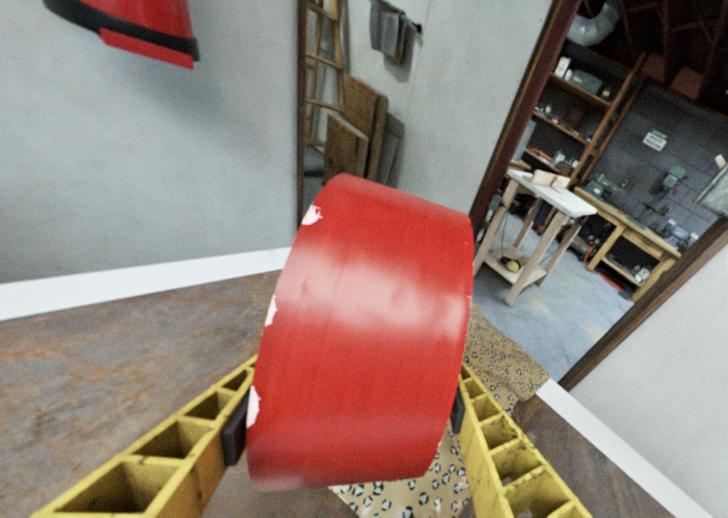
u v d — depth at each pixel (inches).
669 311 16.29
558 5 52.38
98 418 7.81
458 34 61.47
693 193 126.22
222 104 24.66
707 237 15.92
